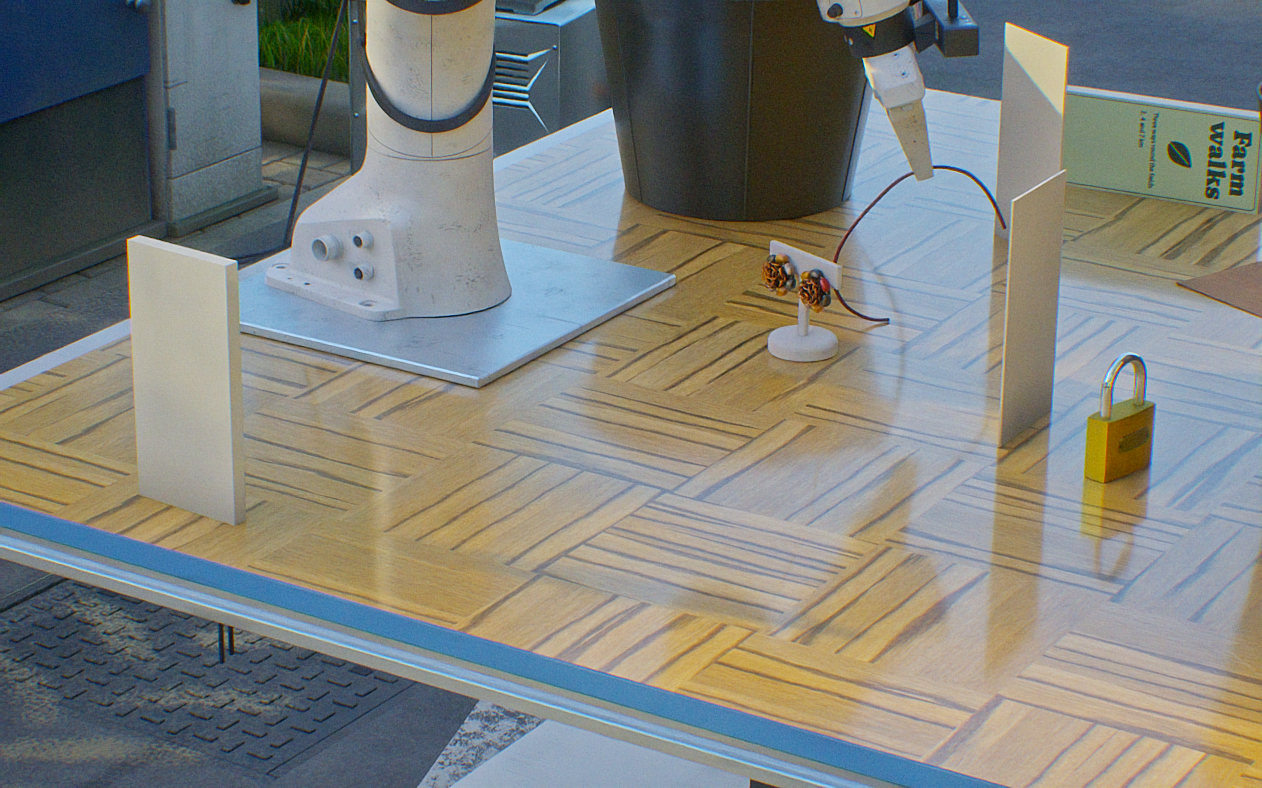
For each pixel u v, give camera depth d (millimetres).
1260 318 2943
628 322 2918
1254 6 7379
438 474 2588
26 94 5423
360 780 3906
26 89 5421
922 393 2762
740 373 2802
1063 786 2112
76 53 5505
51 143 5518
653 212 3213
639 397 2747
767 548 2459
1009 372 2636
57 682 4151
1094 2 7397
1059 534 2489
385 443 2647
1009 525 2504
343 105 6239
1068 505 2541
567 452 2633
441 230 2882
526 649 2294
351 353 2824
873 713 2206
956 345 2871
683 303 2966
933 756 2149
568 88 5063
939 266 3069
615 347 2859
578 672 2274
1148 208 3239
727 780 3431
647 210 3218
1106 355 2851
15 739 3996
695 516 2515
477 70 2848
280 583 2399
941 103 3579
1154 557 2450
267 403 2727
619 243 3123
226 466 2475
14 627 4301
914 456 2631
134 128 5689
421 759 3957
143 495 2541
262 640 4271
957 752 2154
